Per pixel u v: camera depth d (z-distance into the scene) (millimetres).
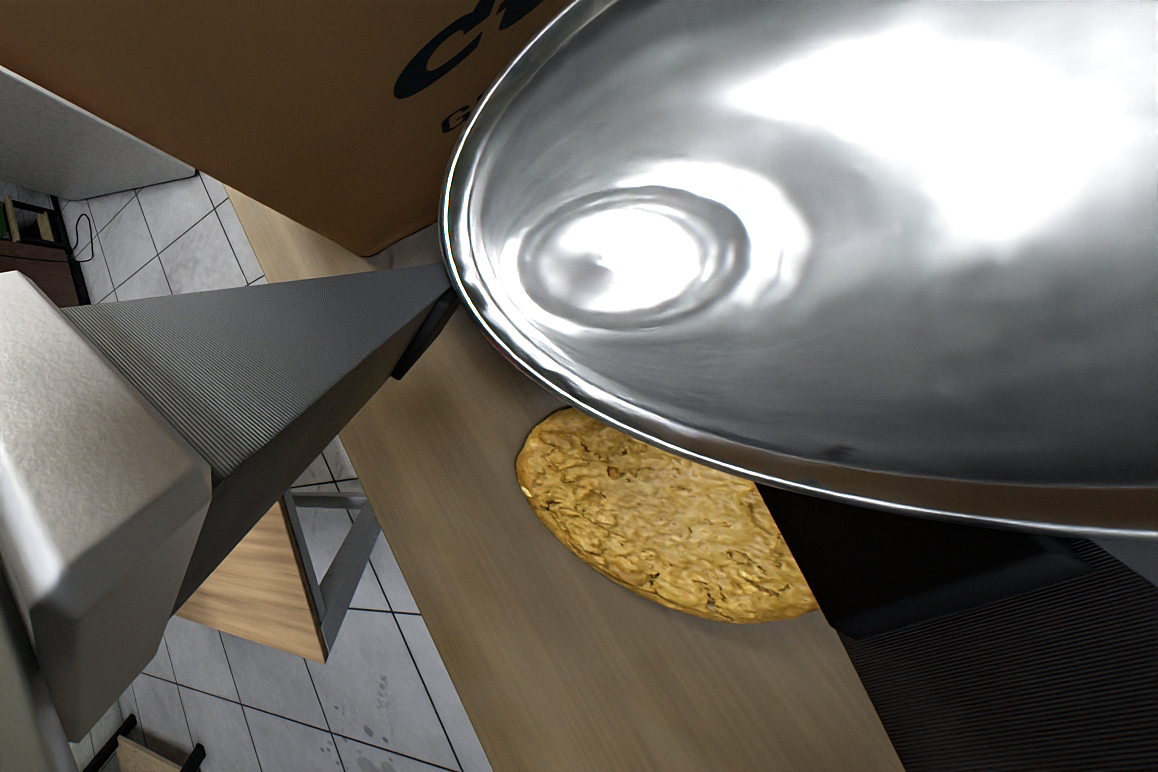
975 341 53
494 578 183
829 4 54
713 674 139
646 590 145
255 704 1077
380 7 62
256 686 1075
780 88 69
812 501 52
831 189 78
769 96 72
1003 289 54
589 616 161
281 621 447
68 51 51
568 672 165
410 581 207
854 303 72
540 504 165
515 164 79
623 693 154
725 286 100
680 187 105
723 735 138
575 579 164
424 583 202
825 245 82
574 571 164
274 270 267
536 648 172
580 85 67
